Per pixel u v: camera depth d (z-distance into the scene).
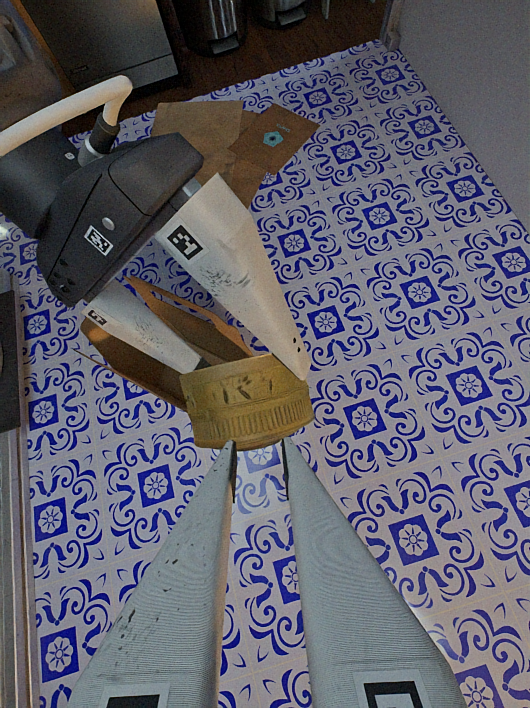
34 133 0.106
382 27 0.793
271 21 2.032
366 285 0.613
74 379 0.611
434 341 0.567
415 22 0.724
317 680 0.086
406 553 0.474
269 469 0.528
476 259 0.608
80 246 0.161
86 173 0.126
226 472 0.156
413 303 0.593
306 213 0.677
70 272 0.186
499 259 0.603
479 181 0.660
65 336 0.641
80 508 0.537
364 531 0.488
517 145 0.582
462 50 0.631
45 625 0.490
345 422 0.539
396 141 0.713
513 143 0.588
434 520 0.484
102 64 1.715
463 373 0.546
